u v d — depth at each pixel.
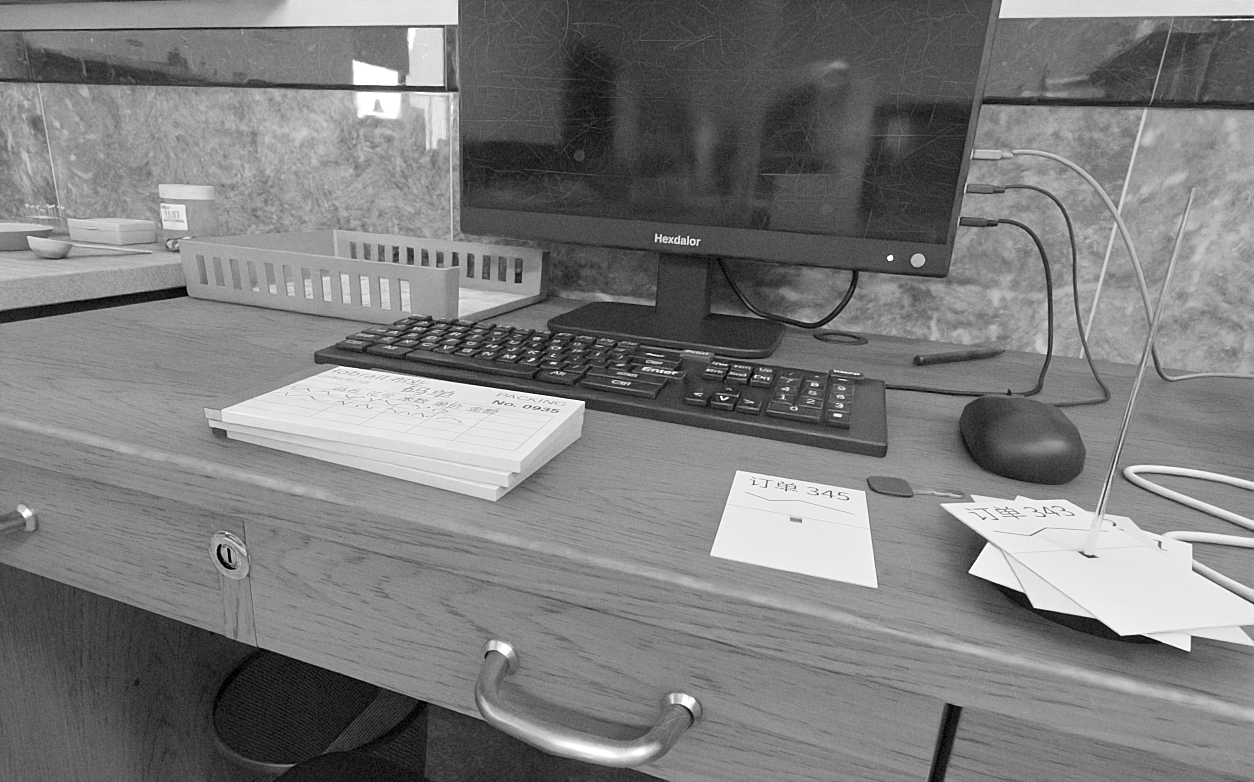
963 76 0.620
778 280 0.855
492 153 0.786
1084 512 0.333
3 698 0.649
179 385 0.489
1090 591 0.265
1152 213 0.714
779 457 0.423
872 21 0.632
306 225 1.066
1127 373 0.700
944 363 0.695
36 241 0.790
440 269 0.669
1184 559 0.297
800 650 0.277
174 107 1.090
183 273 0.859
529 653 0.350
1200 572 0.312
